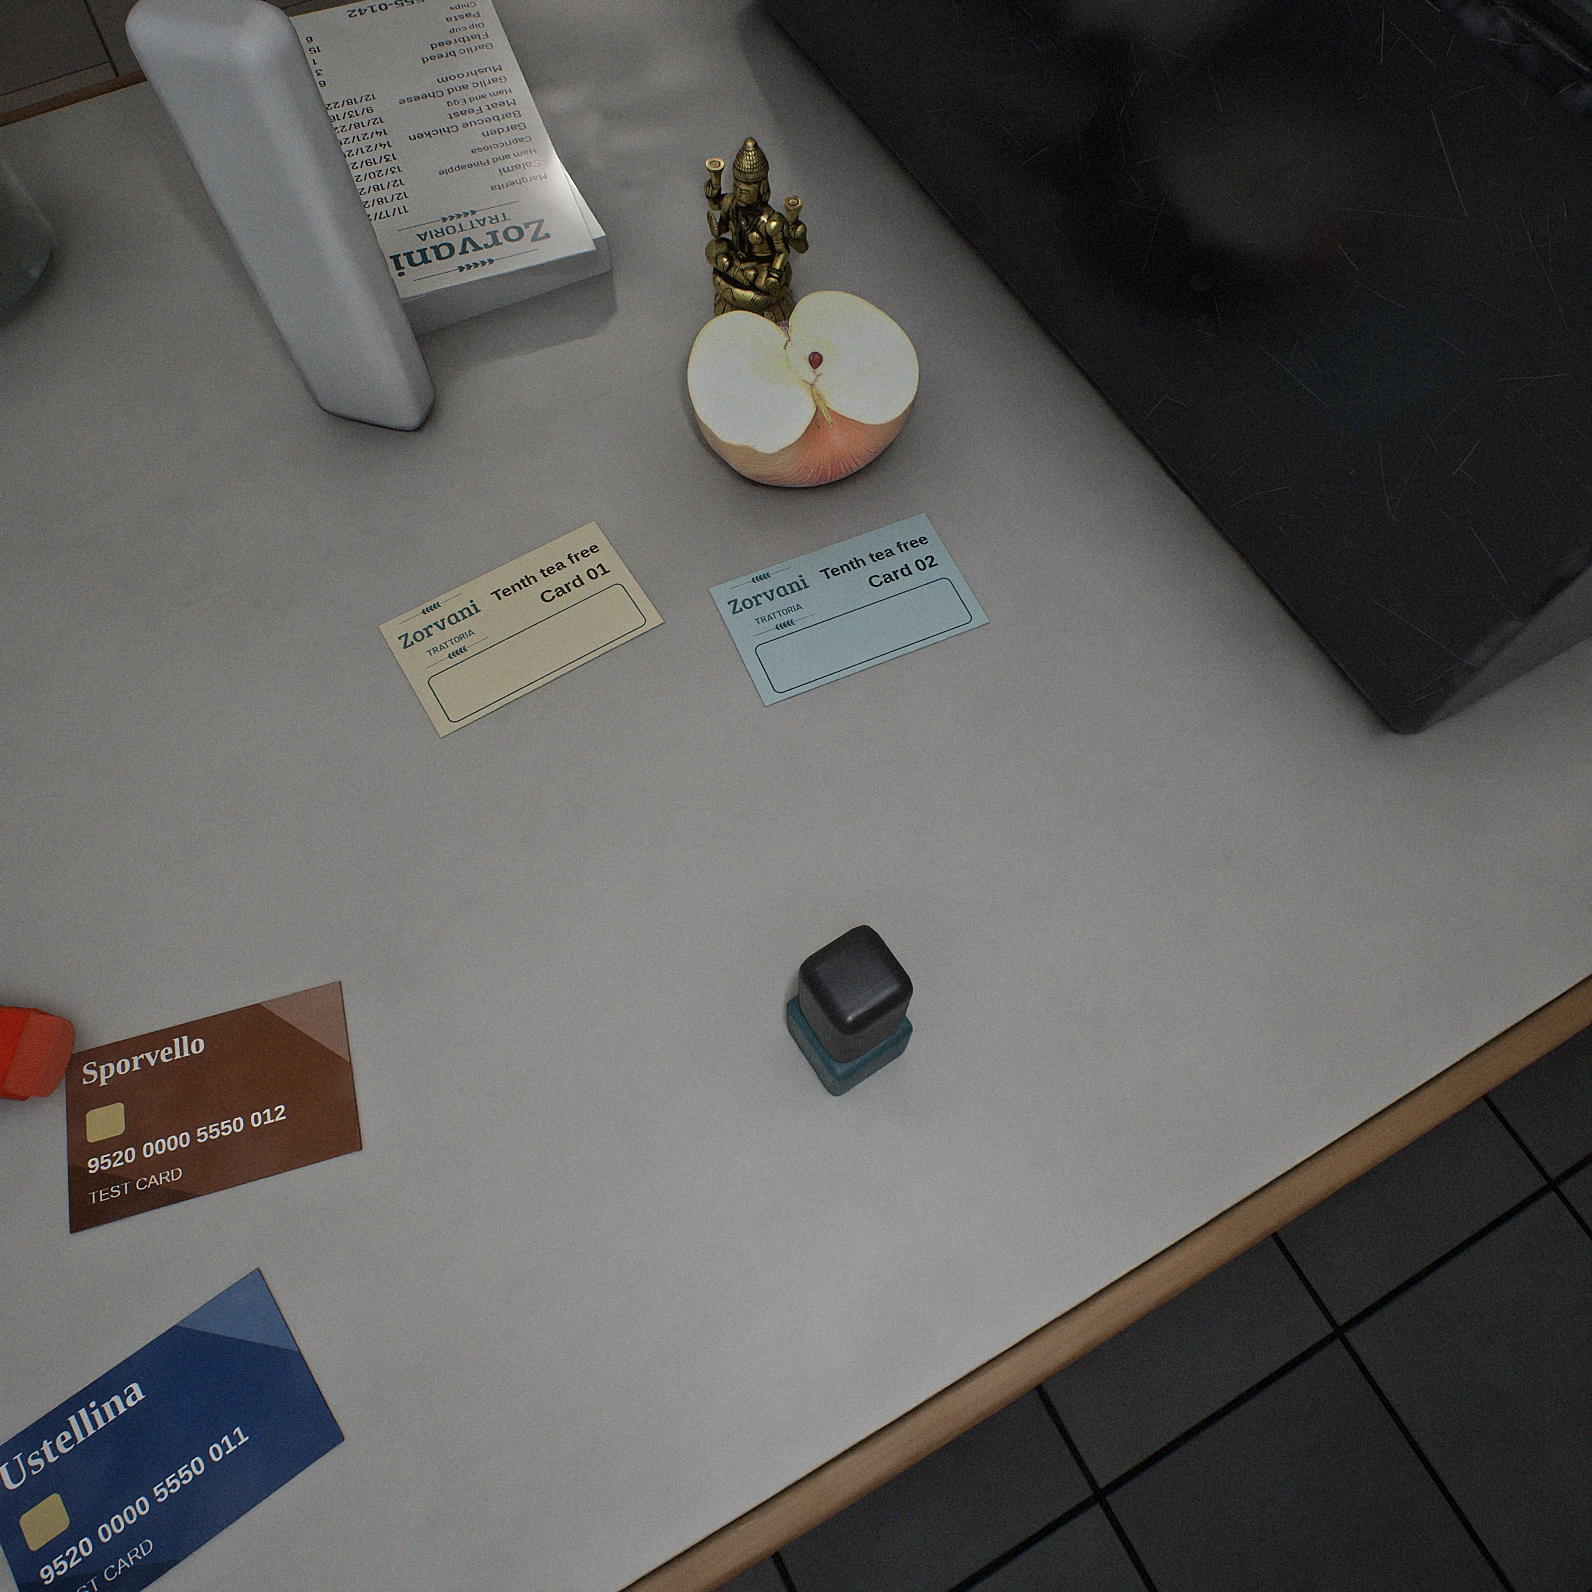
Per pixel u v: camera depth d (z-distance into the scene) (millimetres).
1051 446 451
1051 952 362
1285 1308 1155
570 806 383
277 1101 340
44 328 476
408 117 506
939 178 473
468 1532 294
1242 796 386
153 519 433
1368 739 395
